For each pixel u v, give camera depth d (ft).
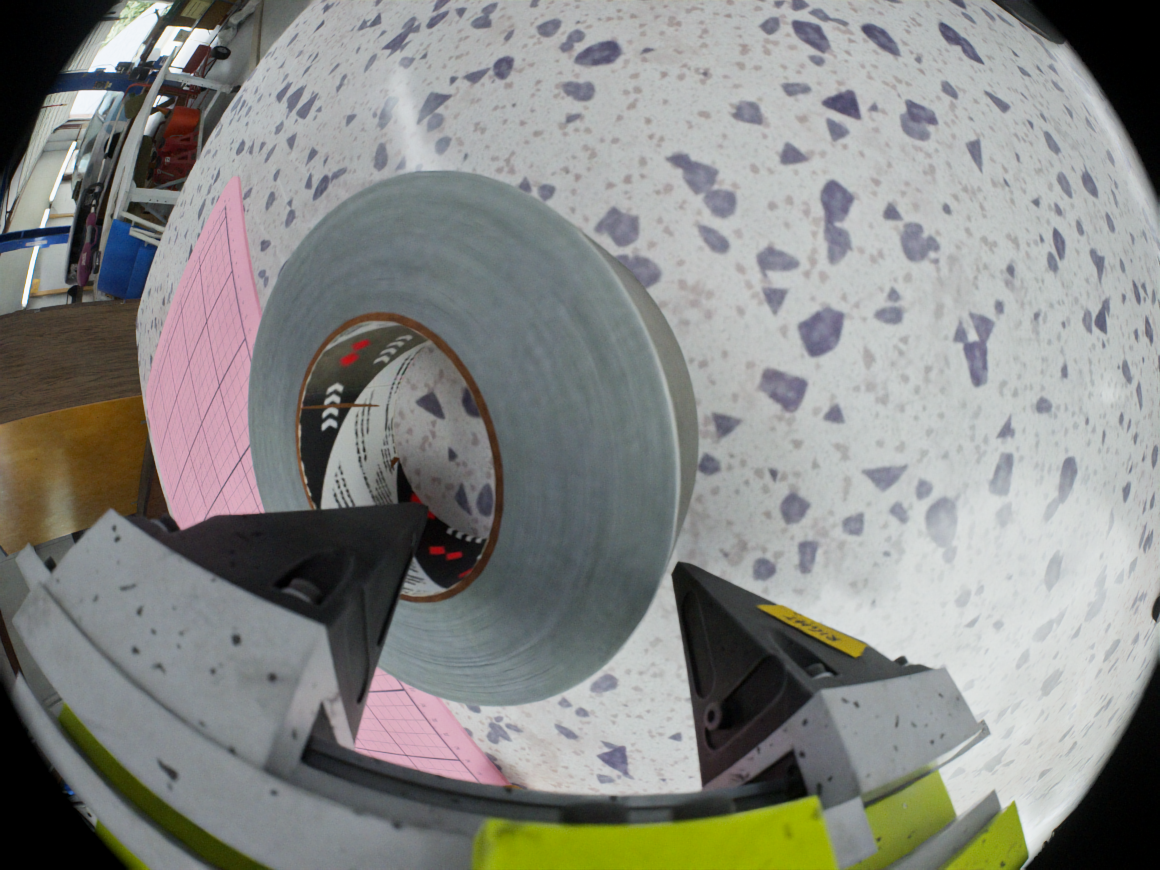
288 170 0.531
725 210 0.336
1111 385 0.172
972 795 0.254
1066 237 0.179
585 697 0.462
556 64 0.360
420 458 0.489
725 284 0.348
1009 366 0.251
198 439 0.746
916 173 0.257
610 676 0.445
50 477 1.797
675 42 0.312
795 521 0.354
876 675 0.183
